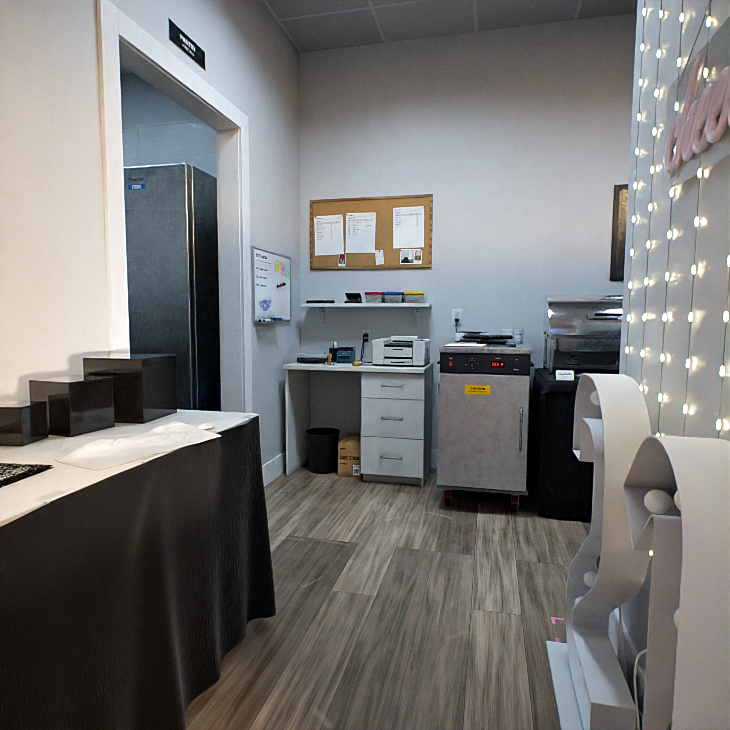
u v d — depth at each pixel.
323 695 1.489
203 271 3.384
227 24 2.743
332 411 3.916
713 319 1.024
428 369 3.442
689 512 0.716
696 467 0.750
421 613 1.906
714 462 0.754
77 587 0.986
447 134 3.552
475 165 3.527
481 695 1.492
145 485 1.170
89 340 1.857
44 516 0.908
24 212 1.586
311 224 3.812
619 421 1.217
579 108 3.349
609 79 3.295
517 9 3.204
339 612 1.910
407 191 3.647
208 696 1.482
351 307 3.813
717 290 1.010
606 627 1.543
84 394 1.458
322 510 2.925
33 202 1.616
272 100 3.319
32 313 1.623
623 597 1.324
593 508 1.319
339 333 3.851
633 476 0.996
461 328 3.642
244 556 1.674
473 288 3.600
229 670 1.592
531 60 3.391
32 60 1.599
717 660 0.709
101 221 1.898
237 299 2.972
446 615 1.894
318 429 3.782
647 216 1.482
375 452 3.370
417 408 3.281
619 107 3.296
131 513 1.124
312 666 1.612
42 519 0.905
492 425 2.808
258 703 1.456
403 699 1.475
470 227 3.570
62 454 1.238
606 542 1.198
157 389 1.681
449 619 1.869
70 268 1.764
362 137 3.688
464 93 3.504
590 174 3.368
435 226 3.623
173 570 1.292
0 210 1.508
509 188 3.490
